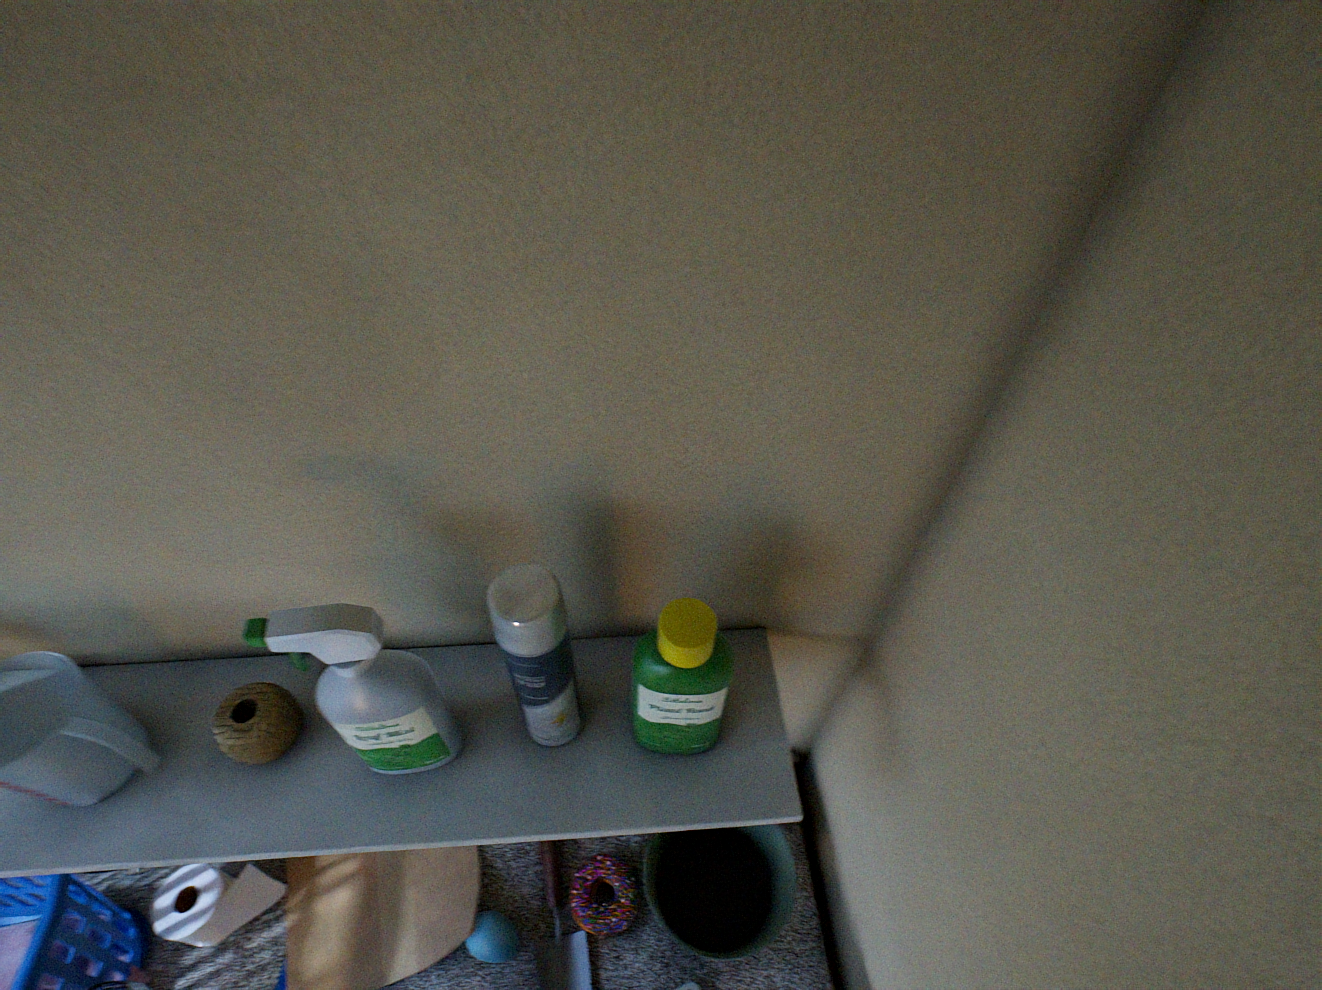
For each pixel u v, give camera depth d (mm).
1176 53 338
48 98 321
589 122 346
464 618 708
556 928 973
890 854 773
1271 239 299
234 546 591
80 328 416
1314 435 285
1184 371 348
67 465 504
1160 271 359
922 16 319
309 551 604
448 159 355
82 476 514
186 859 612
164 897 941
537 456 531
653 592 694
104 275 391
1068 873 460
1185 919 364
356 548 605
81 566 598
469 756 671
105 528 561
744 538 633
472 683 718
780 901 955
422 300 418
